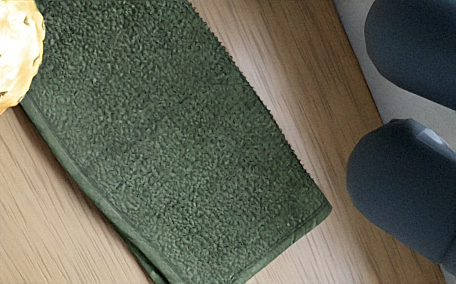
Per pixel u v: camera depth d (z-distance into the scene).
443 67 0.086
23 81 0.311
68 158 0.399
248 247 0.440
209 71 0.431
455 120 0.412
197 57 0.428
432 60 0.087
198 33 0.430
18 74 0.303
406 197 0.090
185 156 0.427
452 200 0.088
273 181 0.446
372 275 0.486
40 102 0.393
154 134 0.420
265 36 0.457
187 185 0.427
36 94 0.392
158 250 0.418
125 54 0.414
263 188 0.445
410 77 0.090
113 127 0.411
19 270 0.399
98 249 0.417
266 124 0.448
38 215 0.404
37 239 0.403
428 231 0.089
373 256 0.486
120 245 0.422
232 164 0.438
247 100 0.442
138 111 0.417
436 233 0.089
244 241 0.439
